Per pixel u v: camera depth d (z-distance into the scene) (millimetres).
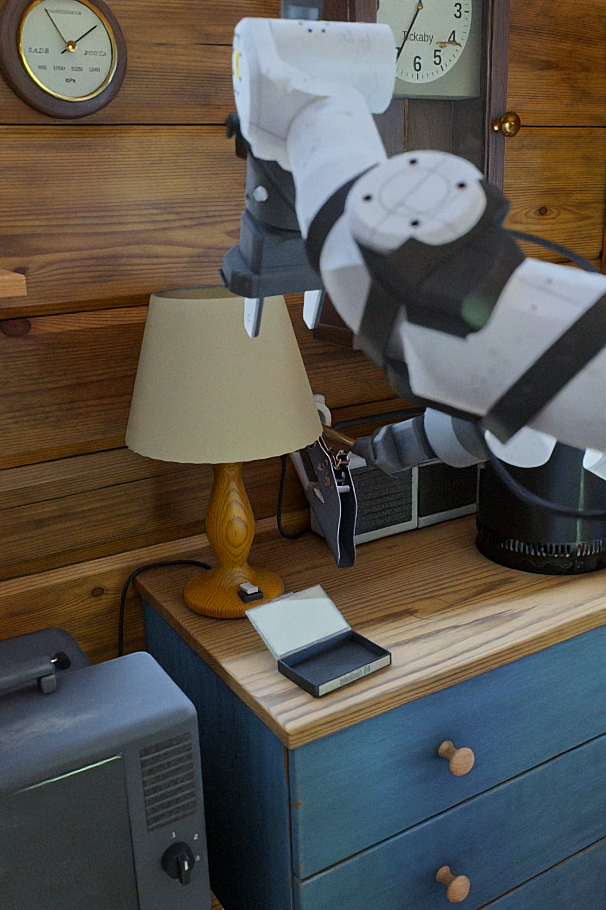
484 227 470
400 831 1024
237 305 981
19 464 1148
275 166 705
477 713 1044
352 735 944
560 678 1112
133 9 1075
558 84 1456
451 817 1065
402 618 1098
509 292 451
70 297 1120
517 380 448
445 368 469
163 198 1152
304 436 1036
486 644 1031
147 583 1217
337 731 931
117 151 1106
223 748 1087
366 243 479
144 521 1252
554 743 1139
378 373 1408
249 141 659
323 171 556
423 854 1055
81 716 844
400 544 1322
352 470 1272
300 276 799
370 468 1289
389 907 1045
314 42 654
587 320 425
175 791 865
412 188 484
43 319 1118
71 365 1143
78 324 1138
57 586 1206
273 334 1008
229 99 1166
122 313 1169
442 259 460
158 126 1134
